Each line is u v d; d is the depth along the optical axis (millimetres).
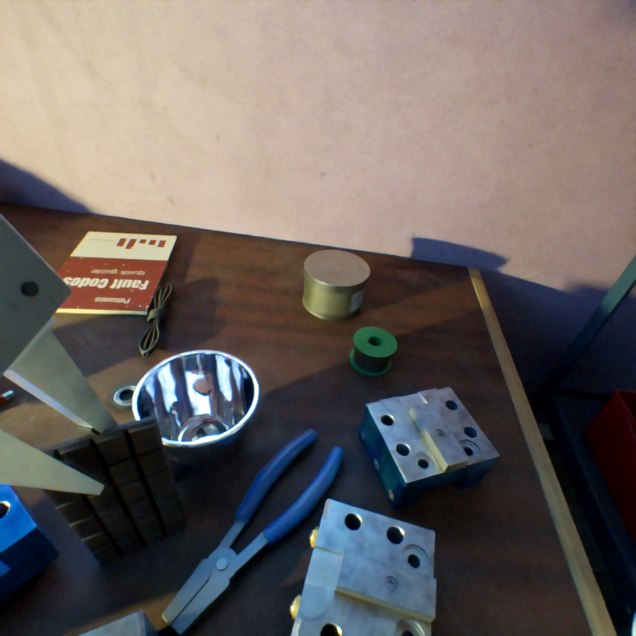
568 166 611
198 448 324
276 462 380
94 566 315
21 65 599
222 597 308
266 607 306
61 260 622
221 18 536
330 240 735
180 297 581
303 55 554
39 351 186
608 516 606
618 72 529
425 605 263
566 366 745
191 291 594
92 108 629
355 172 650
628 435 626
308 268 559
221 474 383
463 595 325
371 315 592
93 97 618
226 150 649
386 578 274
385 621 262
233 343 520
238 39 550
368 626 259
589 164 606
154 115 626
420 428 378
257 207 708
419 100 574
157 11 539
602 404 801
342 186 667
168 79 591
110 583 308
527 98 559
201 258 664
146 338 505
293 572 325
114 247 649
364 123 602
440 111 581
